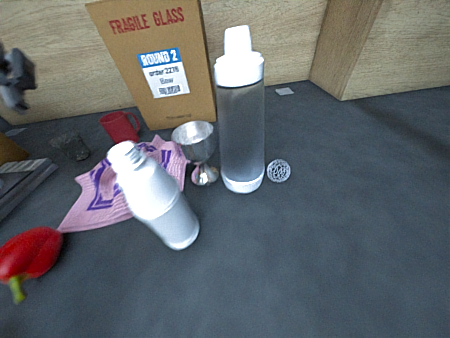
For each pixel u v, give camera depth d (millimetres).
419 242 231
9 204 390
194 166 418
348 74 509
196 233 275
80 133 667
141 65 441
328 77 604
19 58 233
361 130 429
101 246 294
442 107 452
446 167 312
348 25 487
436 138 371
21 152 562
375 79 509
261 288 218
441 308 183
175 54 426
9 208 390
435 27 420
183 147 271
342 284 209
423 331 173
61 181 450
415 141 373
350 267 221
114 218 318
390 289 200
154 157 405
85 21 577
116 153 144
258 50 658
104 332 208
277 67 706
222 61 186
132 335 202
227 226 288
